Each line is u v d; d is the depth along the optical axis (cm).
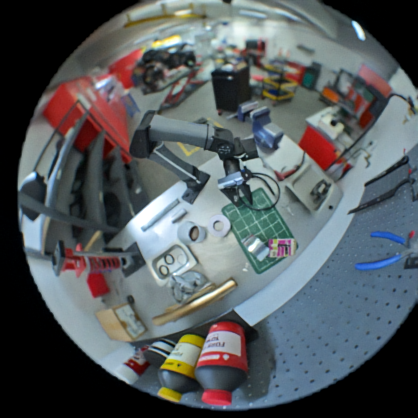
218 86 150.8
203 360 7.6
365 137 83.8
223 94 163.8
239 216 56.5
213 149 33.8
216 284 46.5
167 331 35.2
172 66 166.0
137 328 29.0
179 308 37.5
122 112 242.1
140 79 237.8
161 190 164.2
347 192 55.3
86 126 72.1
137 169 164.4
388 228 12.2
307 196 57.8
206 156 179.4
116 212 91.2
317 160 107.5
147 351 9.3
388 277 6.1
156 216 57.7
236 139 37.1
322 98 224.8
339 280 17.0
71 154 64.4
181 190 62.8
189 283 41.0
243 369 6.0
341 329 6.2
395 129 20.8
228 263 49.8
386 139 31.3
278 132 59.2
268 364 7.3
